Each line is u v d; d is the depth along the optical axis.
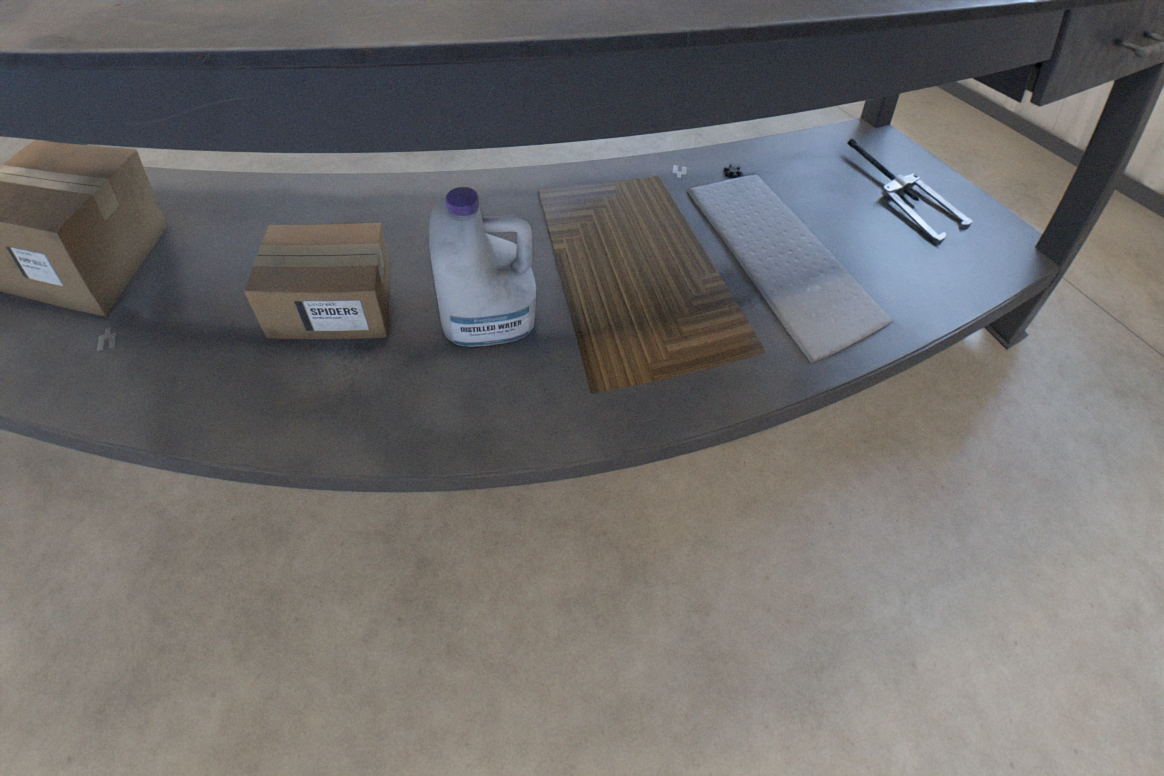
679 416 0.489
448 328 0.614
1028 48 0.326
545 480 0.448
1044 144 1.210
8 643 0.213
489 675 0.299
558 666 0.308
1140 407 0.385
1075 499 0.319
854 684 0.232
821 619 0.309
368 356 0.593
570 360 0.594
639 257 0.788
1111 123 0.491
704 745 0.212
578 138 0.283
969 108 1.563
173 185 0.935
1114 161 0.478
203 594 0.343
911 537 0.369
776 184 0.955
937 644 0.240
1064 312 0.626
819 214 0.841
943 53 0.307
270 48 0.206
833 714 0.211
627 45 0.224
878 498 0.440
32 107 0.239
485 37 0.218
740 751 0.200
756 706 0.237
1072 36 0.331
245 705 0.236
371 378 0.556
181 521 0.432
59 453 0.467
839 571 0.359
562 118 0.278
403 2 0.272
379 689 0.276
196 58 0.203
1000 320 0.643
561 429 0.487
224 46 0.205
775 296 0.655
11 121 0.239
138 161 0.746
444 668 0.305
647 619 0.354
